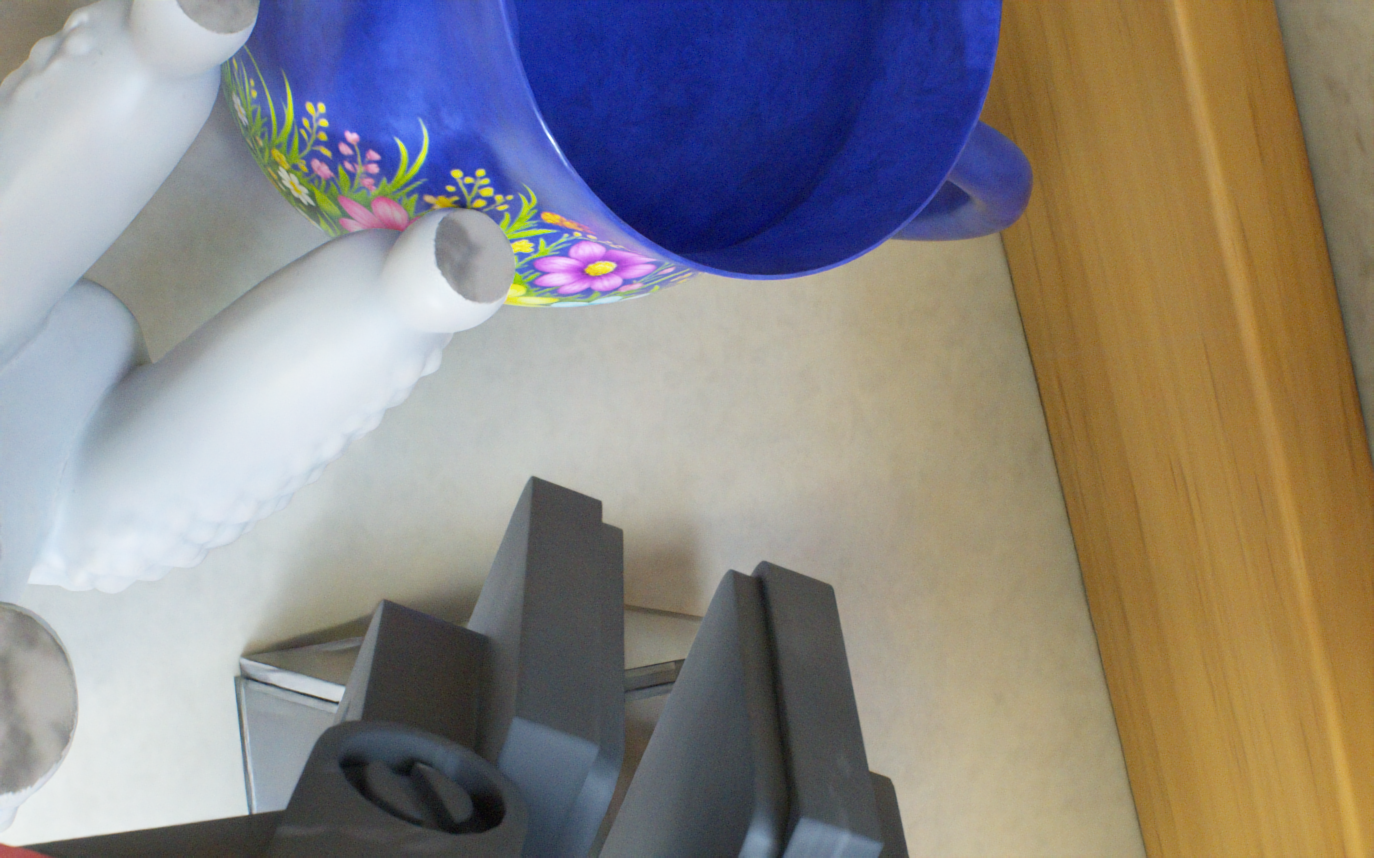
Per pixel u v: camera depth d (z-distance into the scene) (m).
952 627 0.560
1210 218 0.506
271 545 0.468
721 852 0.151
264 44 0.400
